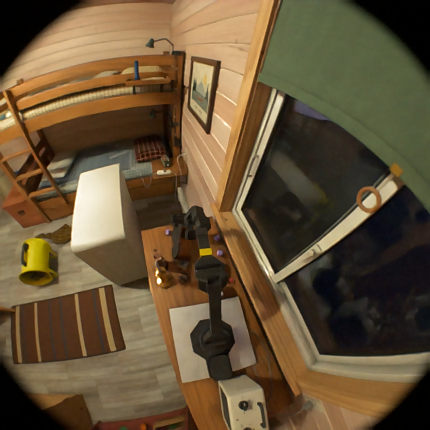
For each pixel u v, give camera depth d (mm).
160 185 2077
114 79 928
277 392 542
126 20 977
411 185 157
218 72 614
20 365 666
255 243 835
